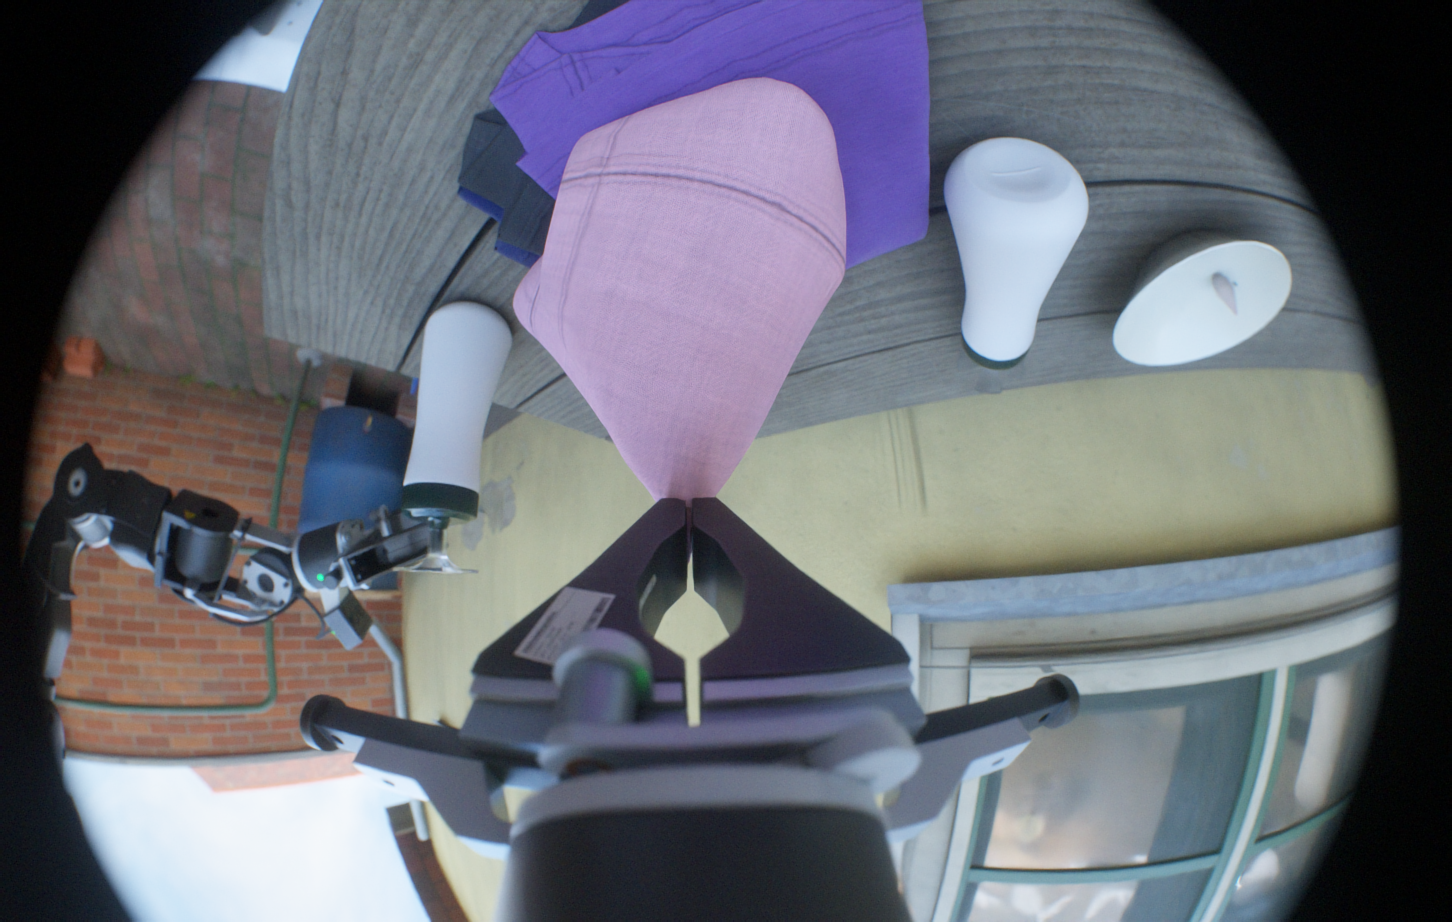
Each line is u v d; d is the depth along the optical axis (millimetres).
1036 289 131
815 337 294
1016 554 361
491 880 1143
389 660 1813
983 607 370
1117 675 289
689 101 79
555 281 116
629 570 91
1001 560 371
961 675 423
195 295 439
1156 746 241
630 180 92
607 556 96
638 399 117
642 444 123
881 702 60
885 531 457
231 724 916
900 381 358
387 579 1472
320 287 153
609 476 775
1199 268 93
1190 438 226
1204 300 112
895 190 128
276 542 208
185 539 129
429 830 1892
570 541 837
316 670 1419
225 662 964
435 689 1458
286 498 1355
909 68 65
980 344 206
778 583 87
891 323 265
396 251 154
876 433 471
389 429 1459
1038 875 291
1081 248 139
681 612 635
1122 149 63
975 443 395
